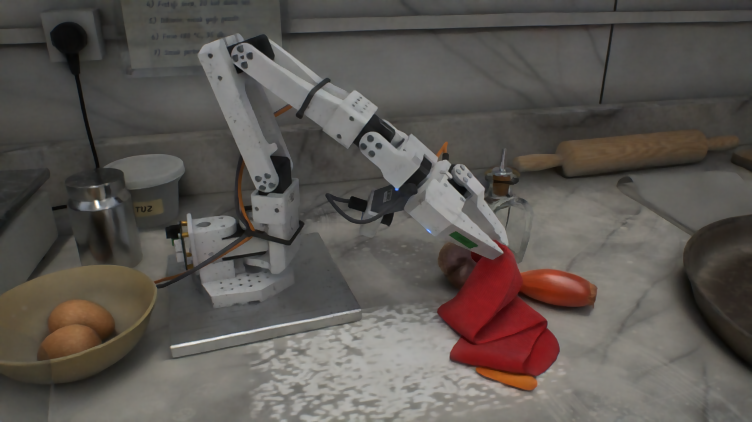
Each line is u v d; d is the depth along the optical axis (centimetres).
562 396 47.3
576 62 97.8
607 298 60.7
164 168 76.0
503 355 48.9
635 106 100.4
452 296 61.1
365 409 45.9
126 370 50.1
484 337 52.9
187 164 84.0
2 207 56.7
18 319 52.0
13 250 58.1
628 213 80.5
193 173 84.7
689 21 98.6
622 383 48.7
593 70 99.3
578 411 45.7
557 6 92.9
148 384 48.5
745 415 45.1
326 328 55.9
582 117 97.6
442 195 50.6
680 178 87.3
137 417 45.0
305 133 86.6
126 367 50.5
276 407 46.1
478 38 91.7
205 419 44.9
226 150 84.6
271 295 58.3
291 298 58.1
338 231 75.2
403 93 92.3
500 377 48.3
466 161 95.4
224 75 49.8
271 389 48.0
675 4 98.0
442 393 47.6
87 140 81.9
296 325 54.5
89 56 74.9
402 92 92.2
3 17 74.2
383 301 60.2
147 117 83.9
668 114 101.8
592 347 53.2
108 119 82.6
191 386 48.3
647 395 47.3
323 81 52.2
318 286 60.2
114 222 62.7
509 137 95.6
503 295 53.0
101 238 62.6
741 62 106.4
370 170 91.7
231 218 58.3
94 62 79.2
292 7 82.8
